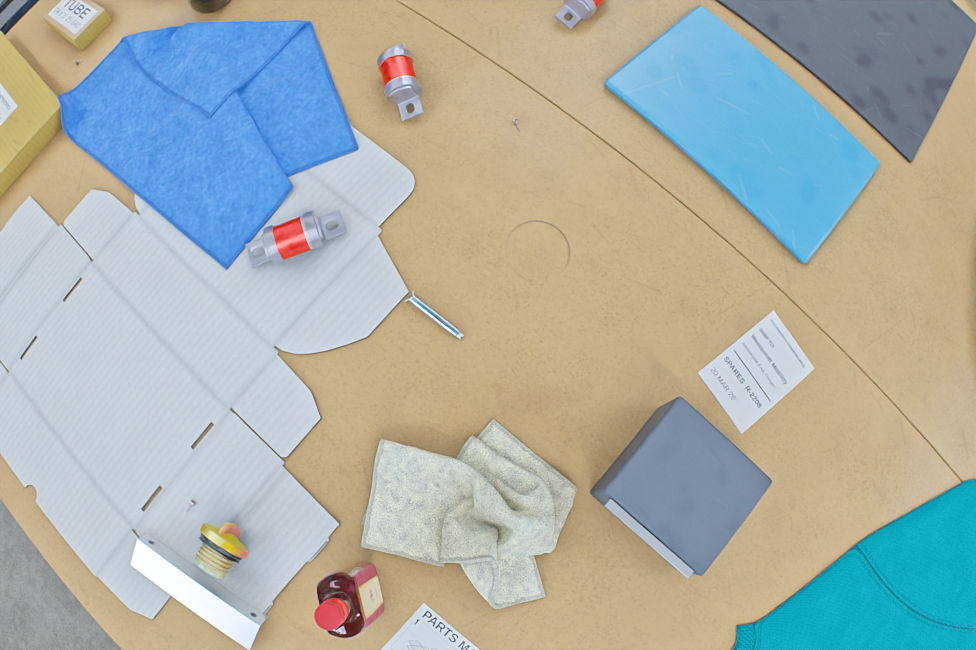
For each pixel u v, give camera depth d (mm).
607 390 683
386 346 687
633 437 676
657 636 647
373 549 651
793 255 708
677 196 716
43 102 699
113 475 661
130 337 684
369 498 665
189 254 698
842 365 690
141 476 662
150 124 723
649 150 723
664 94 722
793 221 701
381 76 735
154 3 757
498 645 645
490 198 712
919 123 736
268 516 658
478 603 651
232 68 726
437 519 648
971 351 695
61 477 660
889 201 722
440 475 639
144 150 715
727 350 690
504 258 702
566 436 676
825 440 677
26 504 657
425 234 705
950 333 698
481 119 726
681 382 685
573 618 649
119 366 679
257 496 661
